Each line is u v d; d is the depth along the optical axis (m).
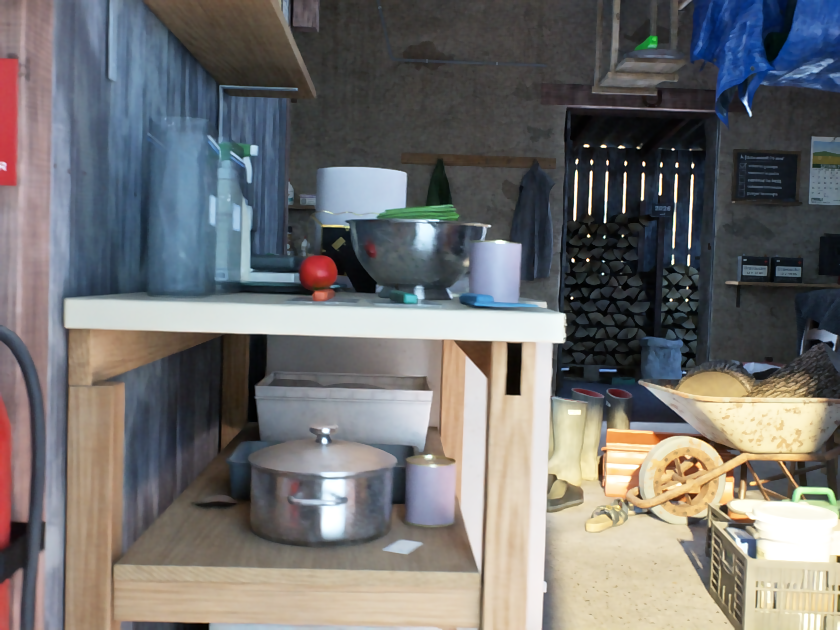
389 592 1.236
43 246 1.096
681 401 3.759
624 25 6.406
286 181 3.545
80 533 1.206
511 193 6.433
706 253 6.679
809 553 2.612
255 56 1.858
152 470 1.657
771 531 2.646
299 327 1.183
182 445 1.897
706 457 3.828
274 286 1.649
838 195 6.480
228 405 2.309
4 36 1.021
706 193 6.709
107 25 1.327
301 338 2.452
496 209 6.433
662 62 4.536
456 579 1.224
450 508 1.449
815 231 6.506
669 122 8.843
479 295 1.334
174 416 1.823
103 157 1.327
